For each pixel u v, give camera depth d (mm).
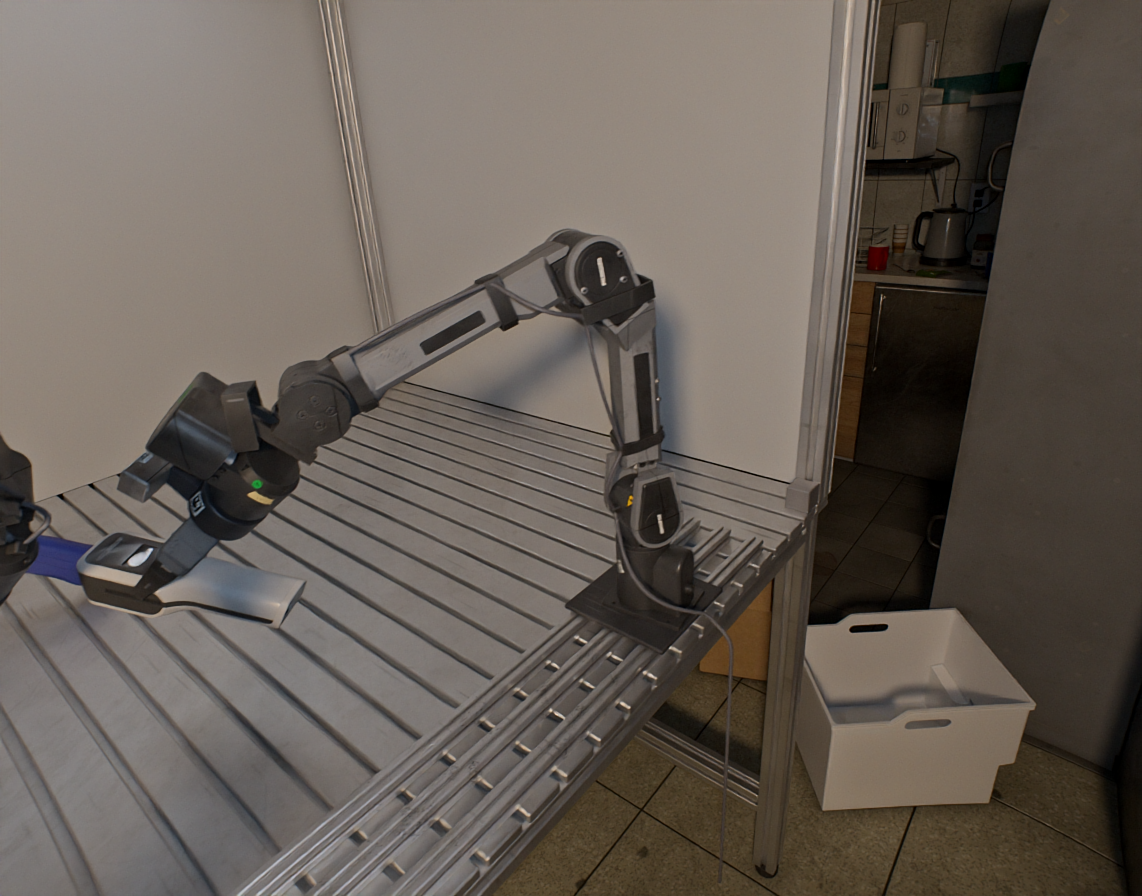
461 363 1562
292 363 1535
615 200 1144
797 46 885
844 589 2271
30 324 1150
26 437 1179
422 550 987
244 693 741
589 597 818
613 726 672
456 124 1319
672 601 765
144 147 1223
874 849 1441
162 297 1300
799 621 1131
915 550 2454
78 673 785
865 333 2840
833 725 1421
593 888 1403
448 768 612
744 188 995
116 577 645
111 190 1198
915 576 2313
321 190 1502
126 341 1268
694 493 1097
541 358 1386
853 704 1806
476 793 610
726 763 808
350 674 760
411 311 1617
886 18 2836
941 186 2910
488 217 1348
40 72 1104
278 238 1451
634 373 673
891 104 2587
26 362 1157
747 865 1427
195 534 593
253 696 736
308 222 1494
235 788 627
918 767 1476
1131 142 1212
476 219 1372
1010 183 1330
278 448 599
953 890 1363
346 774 636
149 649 818
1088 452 1400
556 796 616
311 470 1267
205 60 1269
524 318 615
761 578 957
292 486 592
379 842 552
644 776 1648
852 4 802
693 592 776
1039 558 1530
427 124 1370
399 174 1477
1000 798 1536
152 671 781
